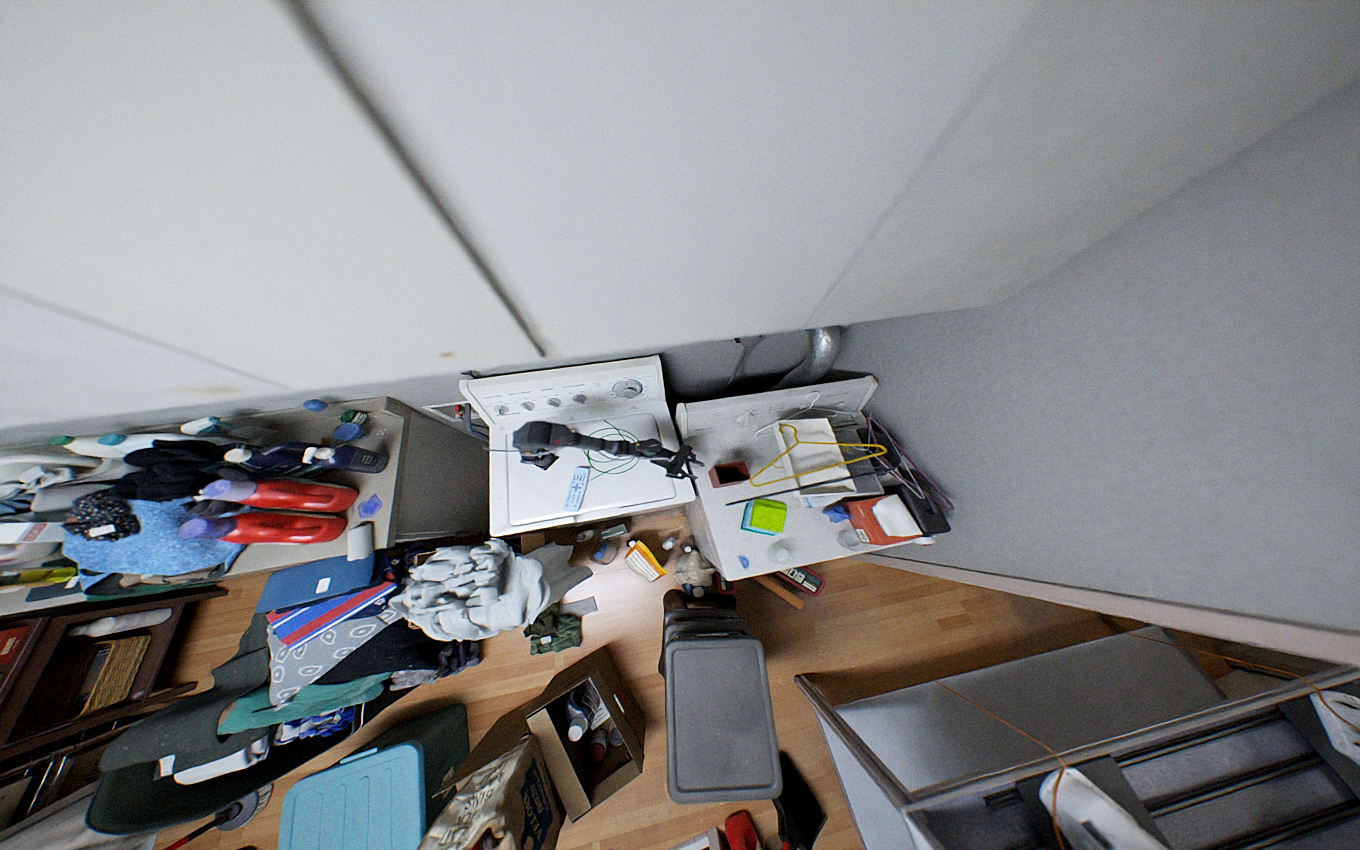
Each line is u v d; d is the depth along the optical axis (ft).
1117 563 2.364
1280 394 1.618
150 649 4.760
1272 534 1.732
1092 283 2.147
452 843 2.886
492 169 1.023
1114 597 2.386
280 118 0.827
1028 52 0.975
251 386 1.871
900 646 5.470
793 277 1.791
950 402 3.305
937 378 3.379
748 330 2.255
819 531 3.605
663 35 0.806
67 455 3.453
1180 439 1.952
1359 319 1.406
